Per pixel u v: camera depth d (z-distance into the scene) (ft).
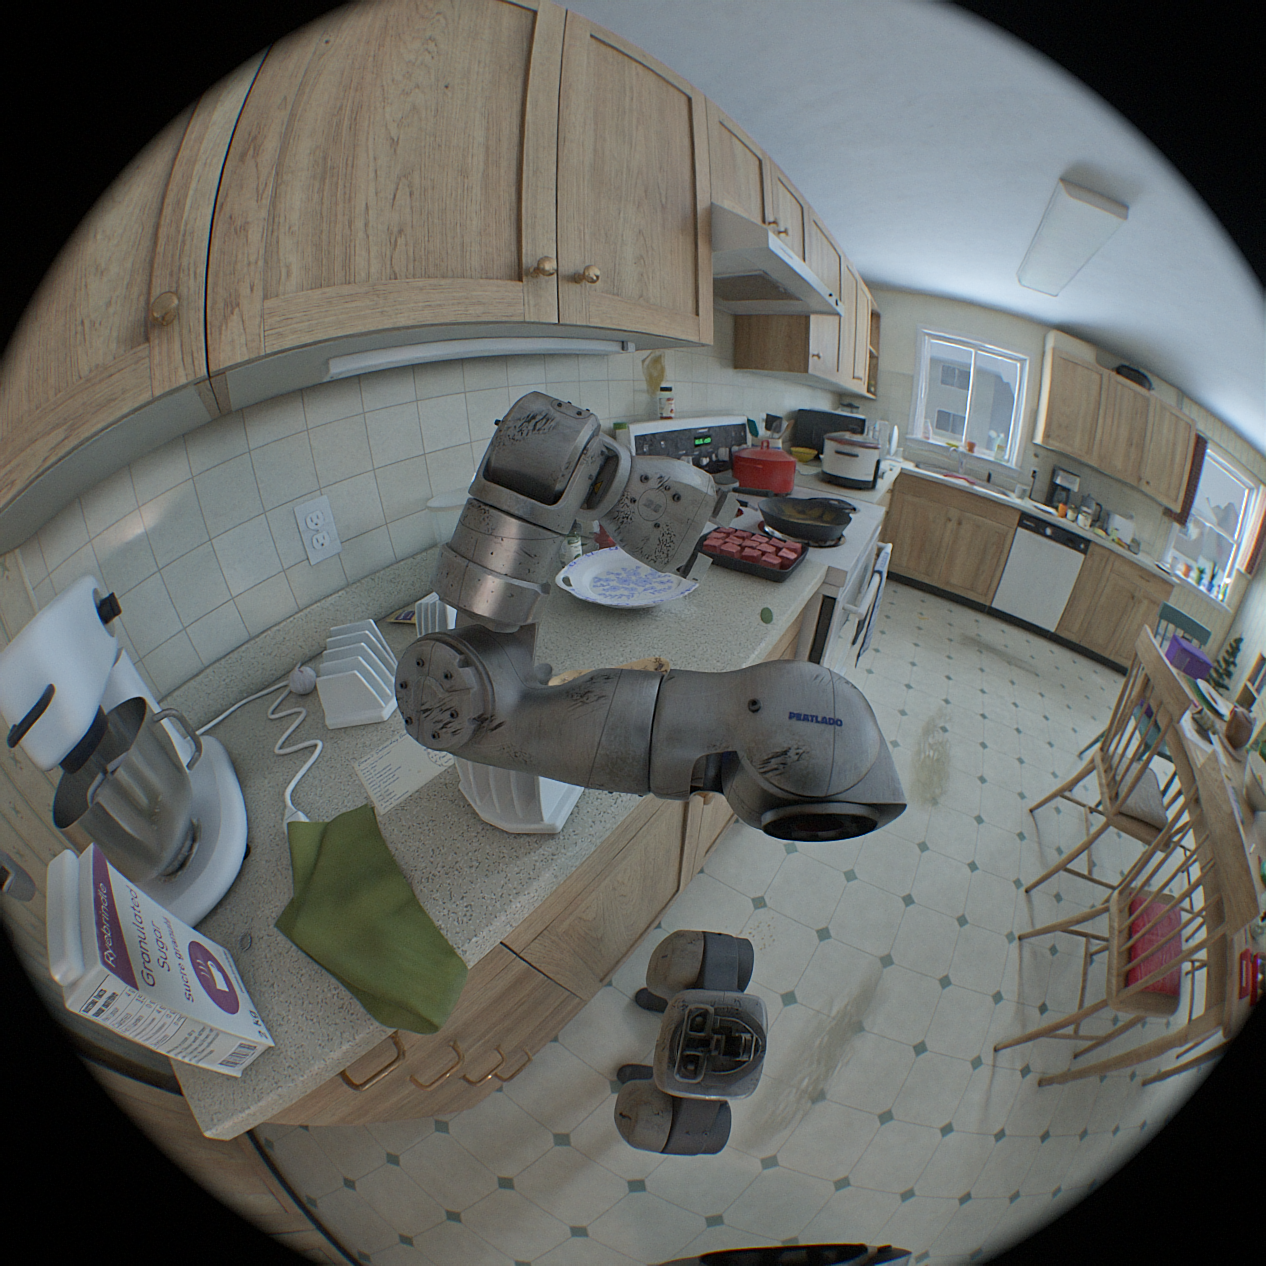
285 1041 0.407
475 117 0.557
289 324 0.658
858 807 0.493
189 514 1.067
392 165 0.532
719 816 3.313
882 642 7.091
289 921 0.733
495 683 0.638
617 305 1.677
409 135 0.465
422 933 0.825
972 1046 1.618
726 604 2.292
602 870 1.625
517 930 1.202
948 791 4.240
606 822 1.211
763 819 0.575
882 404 8.604
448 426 2.196
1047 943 2.162
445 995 0.711
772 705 0.563
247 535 1.402
